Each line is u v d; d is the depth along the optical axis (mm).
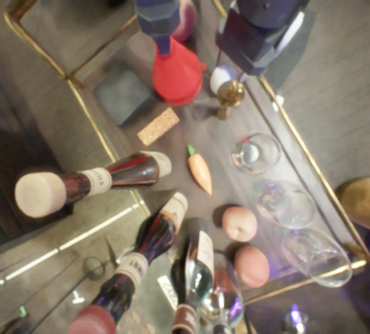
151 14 173
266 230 385
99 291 1472
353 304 1083
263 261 336
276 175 371
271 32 217
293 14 189
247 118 372
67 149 1407
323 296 1115
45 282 1586
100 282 1461
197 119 394
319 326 1137
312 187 359
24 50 1403
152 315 855
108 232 1400
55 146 1428
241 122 375
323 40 990
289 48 882
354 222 1041
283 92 1055
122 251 1389
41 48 352
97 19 1253
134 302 1405
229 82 268
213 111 385
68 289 1539
